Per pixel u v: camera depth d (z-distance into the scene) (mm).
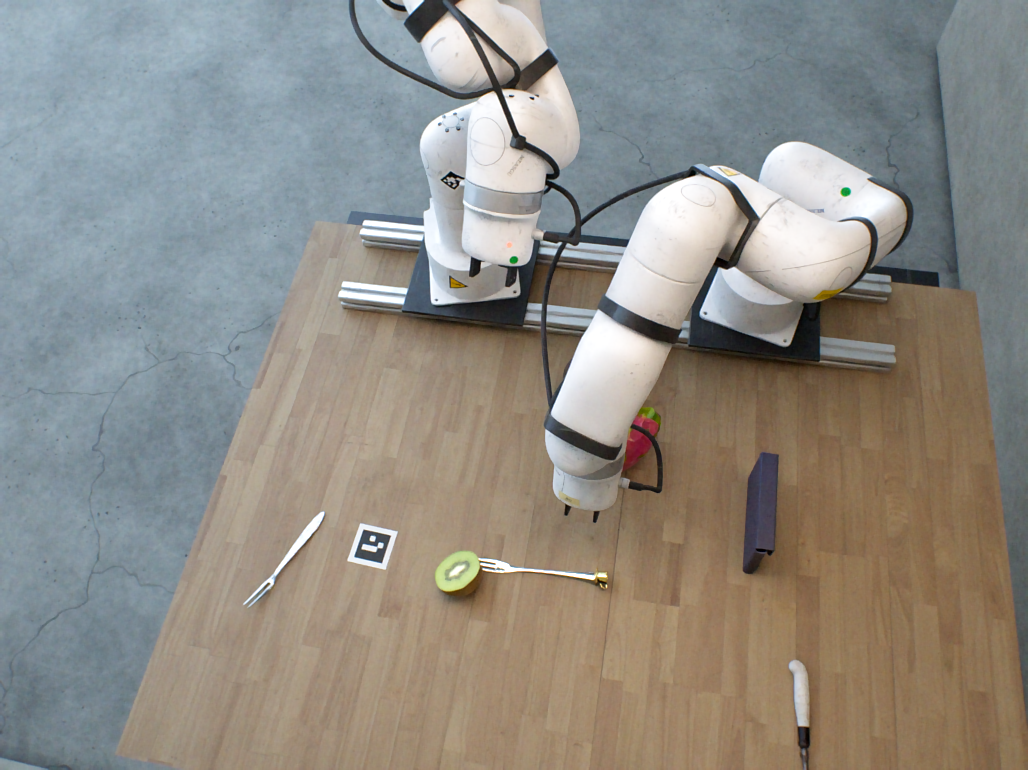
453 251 1122
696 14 2955
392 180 2621
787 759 896
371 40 2973
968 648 944
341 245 1293
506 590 1006
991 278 2085
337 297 1242
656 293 739
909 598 976
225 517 1073
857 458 1069
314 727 938
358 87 2850
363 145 2706
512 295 1177
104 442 2198
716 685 939
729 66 2809
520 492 1070
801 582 993
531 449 1100
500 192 764
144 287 2456
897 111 2664
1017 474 1802
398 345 1193
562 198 2547
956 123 2491
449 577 983
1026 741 892
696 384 1136
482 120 747
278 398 1159
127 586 1995
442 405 1140
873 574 993
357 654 977
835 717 915
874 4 2937
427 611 998
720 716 922
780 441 1087
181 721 948
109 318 2405
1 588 2008
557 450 809
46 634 1945
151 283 2462
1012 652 939
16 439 2217
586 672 953
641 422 1032
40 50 3050
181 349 2337
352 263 1273
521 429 1115
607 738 917
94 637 1936
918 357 1140
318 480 1093
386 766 914
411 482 1084
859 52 2814
